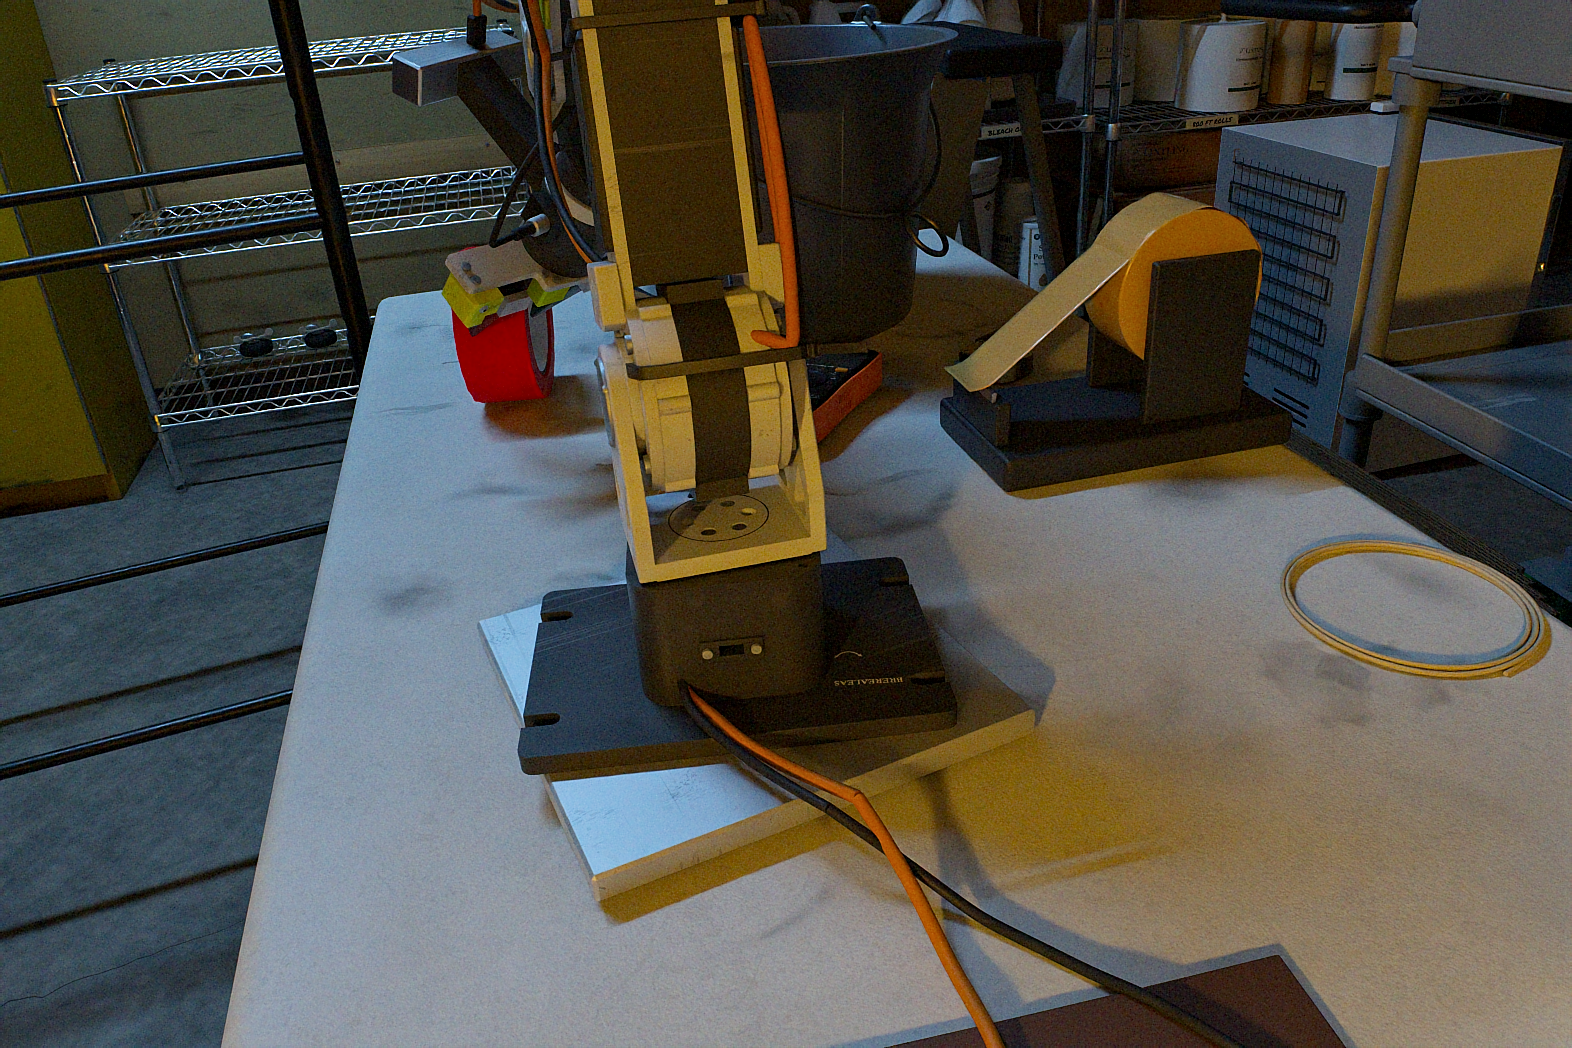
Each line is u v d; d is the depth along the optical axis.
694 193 0.435
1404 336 1.283
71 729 1.739
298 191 2.677
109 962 1.322
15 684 1.858
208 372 2.847
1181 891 0.400
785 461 0.456
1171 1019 0.350
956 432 0.740
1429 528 0.952
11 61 2.233
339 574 0.638
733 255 0.444
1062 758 0.467
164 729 1.378
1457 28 1.015
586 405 0.843
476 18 0.693
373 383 0.913
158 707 1.781
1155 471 0.695
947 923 0.394
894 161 0.873
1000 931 0.385
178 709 1.774
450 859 0.435
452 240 2.862
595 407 0.838
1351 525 0.623
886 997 0.368
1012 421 0.719
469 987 0.380
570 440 0.787
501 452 0.776
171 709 1.775
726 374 0.425
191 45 2.518
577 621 0.536
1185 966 0.371
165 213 2.659
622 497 0.463
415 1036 0.364
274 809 0.468
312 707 0.527
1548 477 1.006
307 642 0.583
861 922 0.397
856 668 0.490
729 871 0.422
